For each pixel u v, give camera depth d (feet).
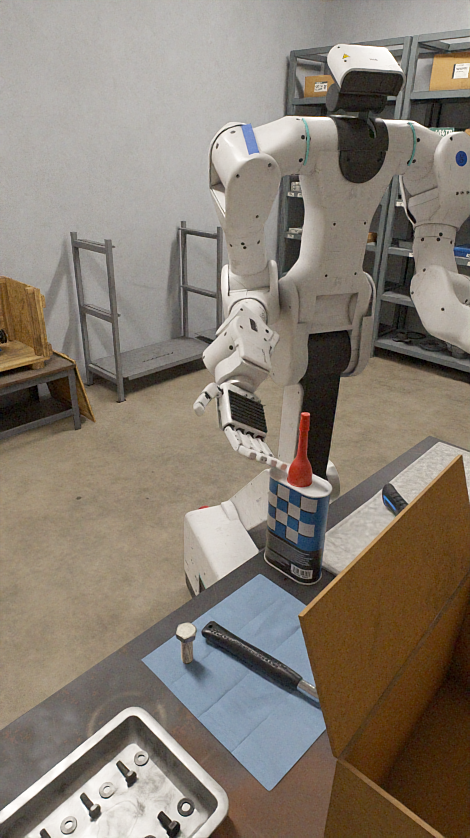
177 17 10.905
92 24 9.802
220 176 3.408
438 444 4.021
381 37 12.854
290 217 15.295
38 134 9.782
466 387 12.375
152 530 7.628
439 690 2.197
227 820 1.774
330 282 3.891
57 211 10.505
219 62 11.950
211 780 1.791
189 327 13.981
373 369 13.286
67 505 8.122
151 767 1.909
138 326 12.815
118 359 10.947
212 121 12.343
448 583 1.788
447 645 2.002
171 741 1.906
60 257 10.864
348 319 4.186
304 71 13.813
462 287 3.726
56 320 11.266
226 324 3.196
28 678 5.496
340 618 1.331
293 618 2.529
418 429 10.491
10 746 1.980
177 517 7.903
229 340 2.962
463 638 2.126
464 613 2.074
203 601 2.623
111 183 11.105
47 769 1.910
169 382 12.364
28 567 6.927
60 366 9.592
